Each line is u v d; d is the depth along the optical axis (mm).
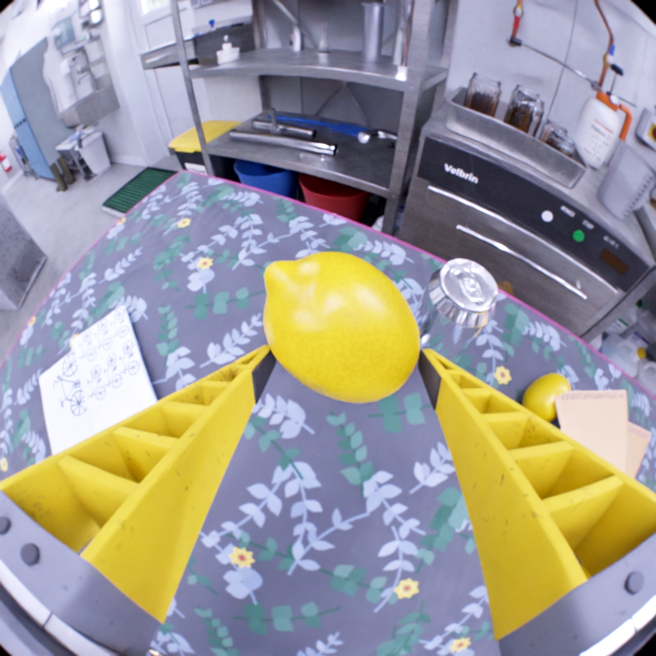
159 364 325
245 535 236
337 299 91
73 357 318
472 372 320
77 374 307
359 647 170
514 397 302
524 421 62
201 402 86
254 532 238
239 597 201
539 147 380
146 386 291
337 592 207
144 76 1344
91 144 1748
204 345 338
